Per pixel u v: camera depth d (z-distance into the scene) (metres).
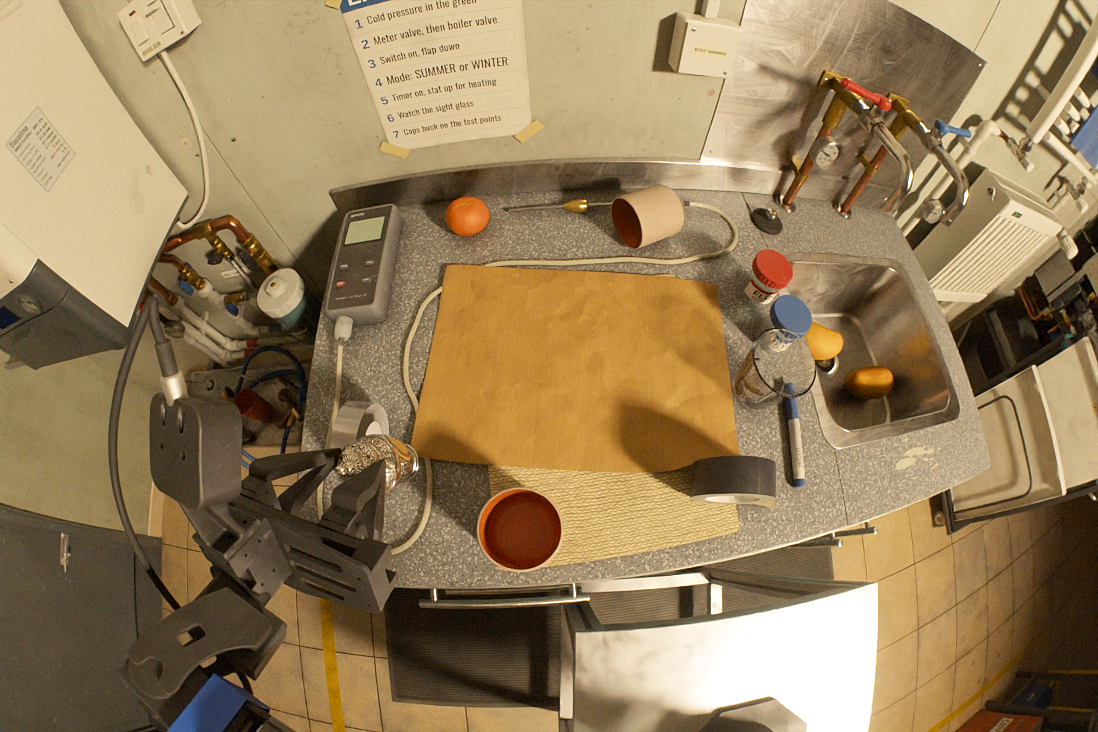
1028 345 1.005
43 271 0.231
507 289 0.550
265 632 0.139
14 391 0.573
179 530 1.223
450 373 0.507
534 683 1.046
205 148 0.417
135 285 0.398
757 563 1.161
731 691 0.397
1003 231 0.463
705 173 0.596
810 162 0.517
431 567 0.418
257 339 0.936
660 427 0.469
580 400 0.485
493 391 0.493
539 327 0.525
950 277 0.657
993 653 0.796
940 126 0.325
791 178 0.590
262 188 0.546
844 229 0.604
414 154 0.548
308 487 0.265
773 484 0.359
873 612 0.414
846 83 0.316
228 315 0.794
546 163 0.578
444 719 0.993
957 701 0.752
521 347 0.515
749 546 0.413
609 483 0.447
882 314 0.630
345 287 0.518
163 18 0.211
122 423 1.099
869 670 0.375
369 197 0.601
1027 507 0.715
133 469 1.127
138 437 1.182
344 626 1.118
